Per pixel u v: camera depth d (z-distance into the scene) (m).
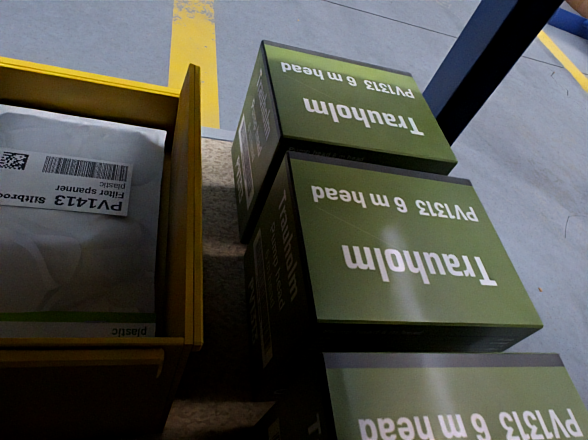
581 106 1.149
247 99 0.374
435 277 0.239
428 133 0.333
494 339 0.248
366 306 0.211
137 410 0.216
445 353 0.209
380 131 0.313
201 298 0.175
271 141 0.293
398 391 0.188
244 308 0.324
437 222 0.269
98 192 0.294
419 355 0.203
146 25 0.731
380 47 0.976
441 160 0.317
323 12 0.995
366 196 0.263
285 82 0.313
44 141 0.306
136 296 0.270
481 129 0.885
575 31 1.568
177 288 0.211
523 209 0.750
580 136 1.024
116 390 0.189
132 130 0.347
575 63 1.367
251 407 0.281
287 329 0.231
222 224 0.367
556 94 1.145
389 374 0.192
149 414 0.224
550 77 1.212
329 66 0.348
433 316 0.221
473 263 0.256
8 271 0.245
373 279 0.223
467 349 0.255
